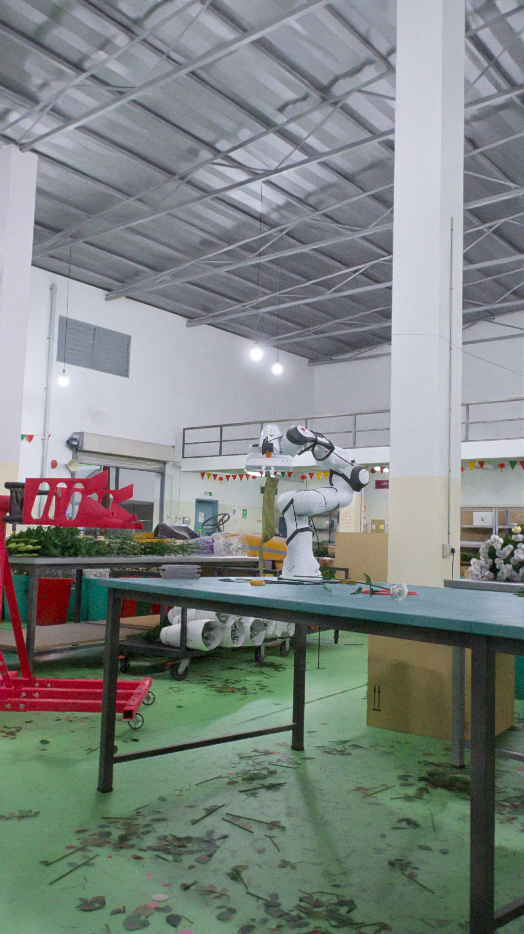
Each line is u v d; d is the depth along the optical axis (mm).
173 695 4713
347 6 10858
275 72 12189
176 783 3032
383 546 8980
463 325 24670
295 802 2855
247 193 15980
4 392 12434
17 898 2039
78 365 20093
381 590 2678
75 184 15353
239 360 24989
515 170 15442
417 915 2015
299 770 3255
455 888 2180
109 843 2416
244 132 13801
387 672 4051
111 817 2631
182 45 11495
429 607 2104
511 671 4195
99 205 16268
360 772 3254
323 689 5056
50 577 8224
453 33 8001
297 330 24440
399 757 3501
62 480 3795
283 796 2918
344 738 3809
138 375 21644
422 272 7691
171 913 1984
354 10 10945
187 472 23004
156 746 3557
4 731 3729
